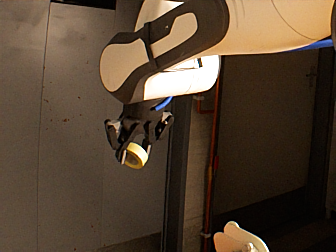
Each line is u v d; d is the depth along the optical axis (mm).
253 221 2280
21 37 1357
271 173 2394
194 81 559
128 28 1688
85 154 1540
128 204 1681
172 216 1785
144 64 464
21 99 1356
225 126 2112
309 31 393
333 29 286
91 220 1548
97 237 1564
